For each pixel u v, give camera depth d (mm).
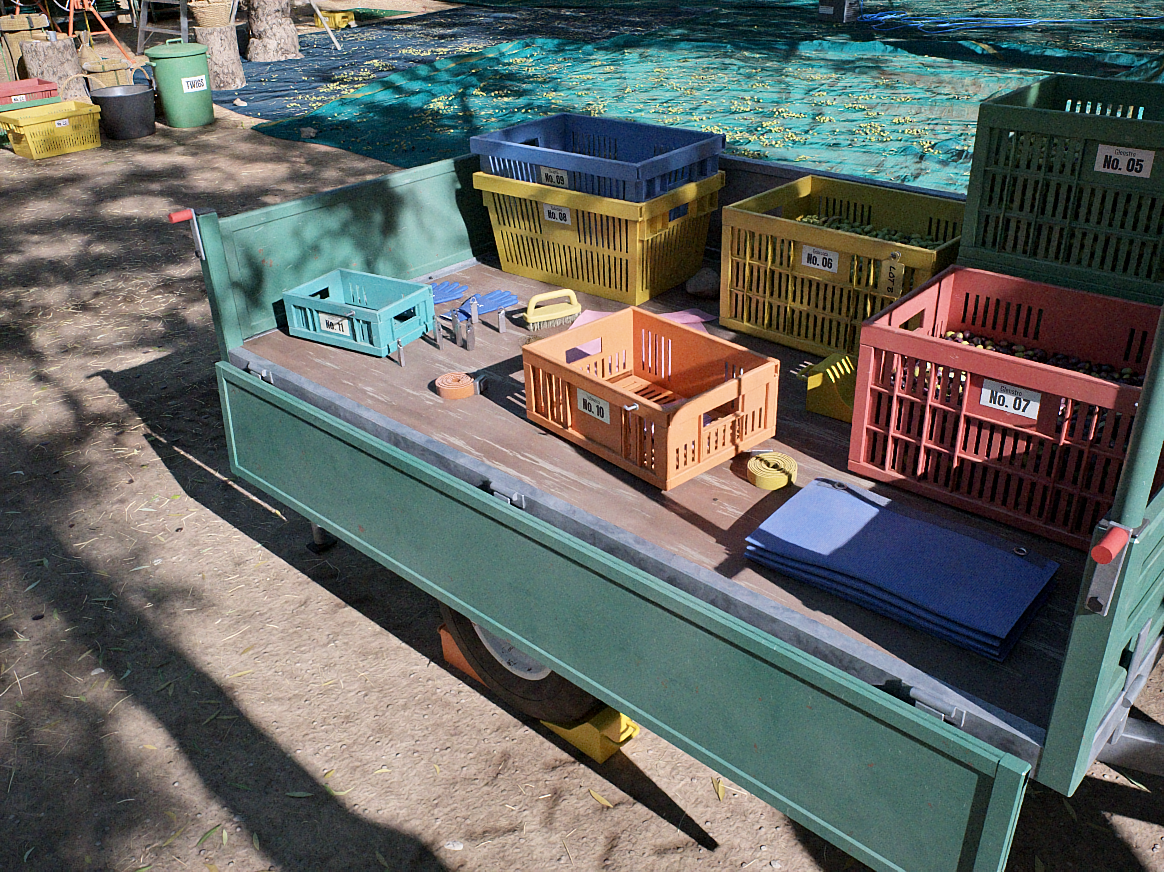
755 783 1628
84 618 2604
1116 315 1811
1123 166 1770
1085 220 1856
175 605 2638
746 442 1954
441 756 2153
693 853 1919
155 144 7399
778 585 1609
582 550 1745
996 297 1941
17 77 8711
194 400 3688
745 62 9583
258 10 10487
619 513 1804
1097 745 1335
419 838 1972
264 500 3071
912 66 9102
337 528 2311
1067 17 11495
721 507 1810
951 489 1763
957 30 10914
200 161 6895
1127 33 10340
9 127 7099
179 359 4008
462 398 2223
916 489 1806
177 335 4223
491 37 11631
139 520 2998
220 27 9030
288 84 9397
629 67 9558
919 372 1725
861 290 2196
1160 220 1771
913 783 1415
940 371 1853
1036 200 1882
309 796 2071
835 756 1498
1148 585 1358
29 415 3627
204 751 2188
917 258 2075
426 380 2309
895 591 1498
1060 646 1463
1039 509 1700
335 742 2199
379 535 2201
